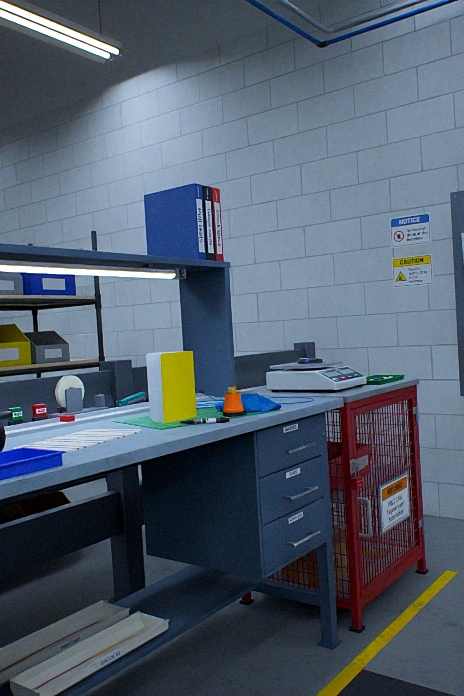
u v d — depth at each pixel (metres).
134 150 5.209
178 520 2.230
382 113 3.965
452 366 3.794
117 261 2.225
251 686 2.160
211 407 2.321
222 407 2.144
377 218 4.020
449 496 3.845
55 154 5.782
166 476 2.253
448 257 3.774
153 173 5.101
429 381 3.880
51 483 1.366
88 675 1.869
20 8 4.259
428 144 3.808
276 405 2.159
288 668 2.261
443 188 3.770
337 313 4.217
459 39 3.673
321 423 2.377
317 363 2.781
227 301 2.662
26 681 1.845
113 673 1.930
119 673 2.293
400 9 3.636
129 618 2.166
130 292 5.320
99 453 1.541
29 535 2.459
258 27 4.551
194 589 2.491
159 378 1.989
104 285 5.498
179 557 2.237
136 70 5.259
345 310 4.182
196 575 2.634
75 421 2.081
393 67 3.908
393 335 3.998
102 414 2.223
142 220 5.197
